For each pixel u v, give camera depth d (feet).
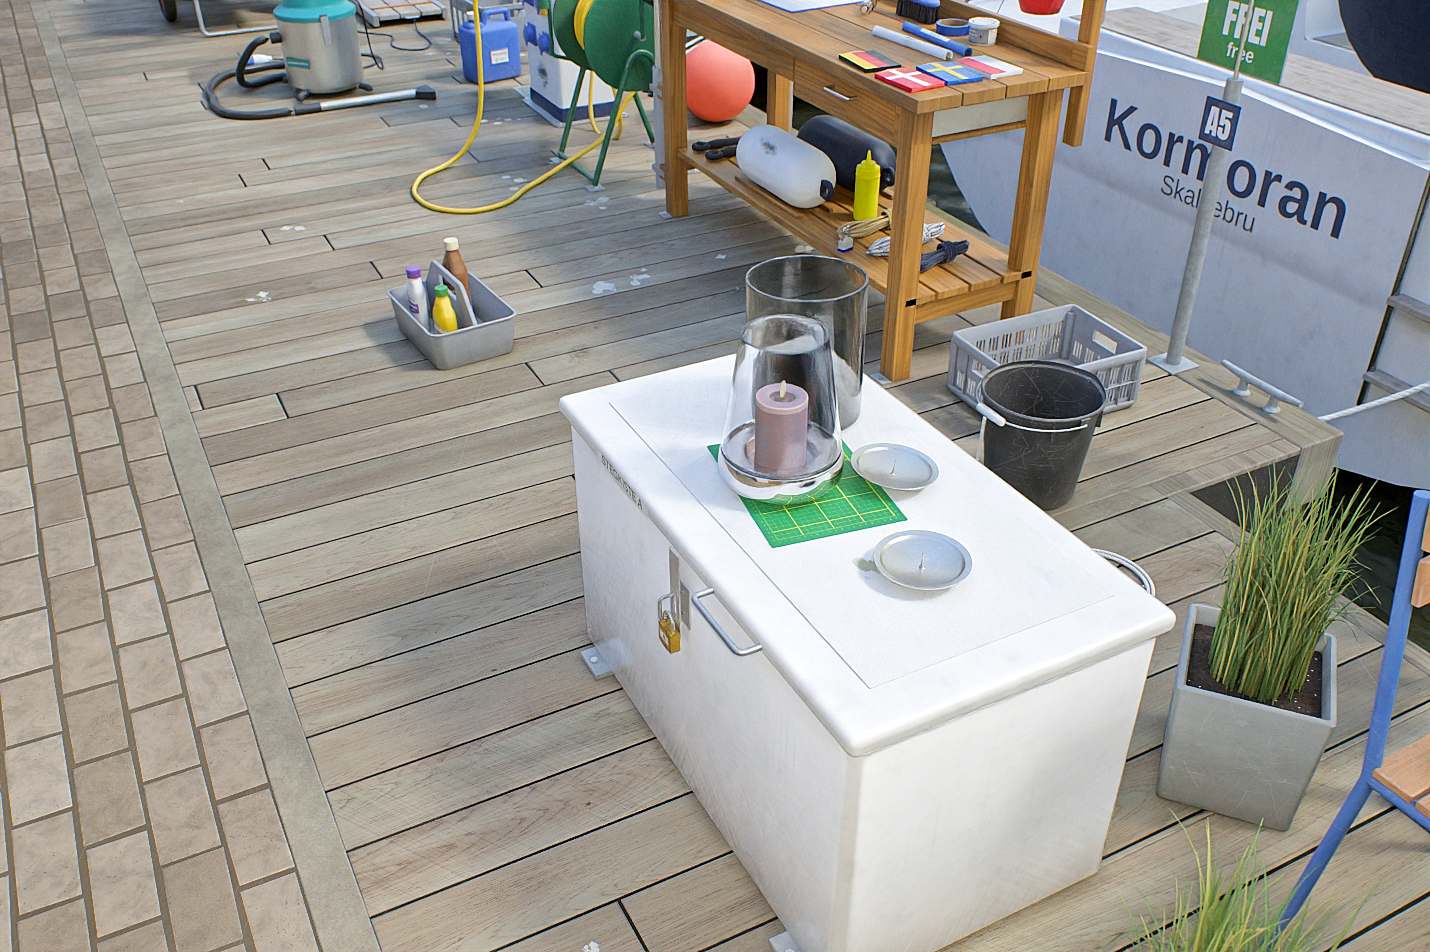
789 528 6.272
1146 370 11.433
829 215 12.456
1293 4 9.488
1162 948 4.553
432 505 9.669
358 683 8.014
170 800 7.210
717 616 6.134
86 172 15.814
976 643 5.560
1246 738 6.732
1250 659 6.719
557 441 10.442
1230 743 6.791
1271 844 6.925
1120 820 7.066
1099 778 6.213
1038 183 10.900
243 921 6.533
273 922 6.524
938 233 11.829
